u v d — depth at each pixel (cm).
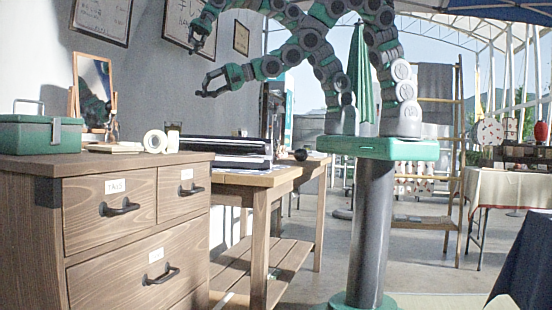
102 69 112.2
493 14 297.7
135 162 74.1
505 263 94.0
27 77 108.4
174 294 92.1
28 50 106.0
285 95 329.2
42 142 67.8
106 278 65.8
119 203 70.2
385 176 161.3
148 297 80.2
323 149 181.8
